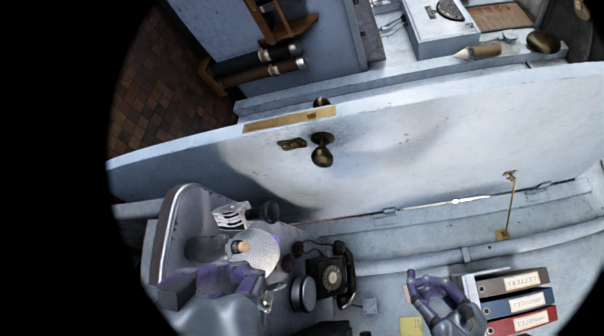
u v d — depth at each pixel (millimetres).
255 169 604
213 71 1303
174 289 120
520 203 1022
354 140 526
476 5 1778
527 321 631
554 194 1007
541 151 683
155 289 135
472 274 722
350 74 1592
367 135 513
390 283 974
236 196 764
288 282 582
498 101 449
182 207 320
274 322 480
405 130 510
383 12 1944
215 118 1388
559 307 790
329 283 711
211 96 1375
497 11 1717
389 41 1746
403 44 1701
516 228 982
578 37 1209
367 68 1533
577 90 432
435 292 495
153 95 958
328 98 1556
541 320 621
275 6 984
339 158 595
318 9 1175
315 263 709
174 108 1081
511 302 670
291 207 917
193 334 108
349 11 1179
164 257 273
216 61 1366
